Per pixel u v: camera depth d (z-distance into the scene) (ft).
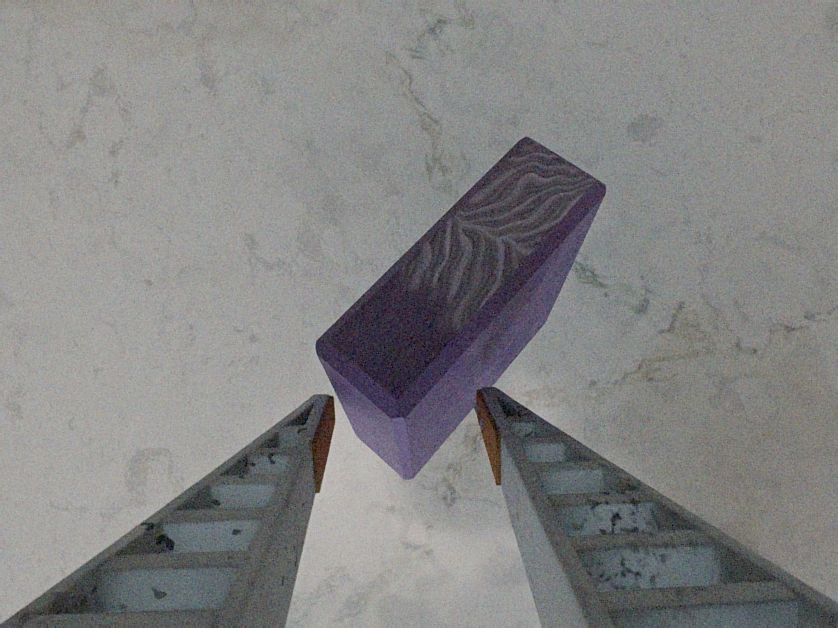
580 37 0.947
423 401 0.380
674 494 0.947
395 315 0.390
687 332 0.944
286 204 0.967
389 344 0.381
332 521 0.968
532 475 0.314
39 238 0.983
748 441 0.942
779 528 0.941
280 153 0.967
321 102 0.964
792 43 0.935
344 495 0.967
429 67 0.957
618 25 0.945
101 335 0.980
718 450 0.944
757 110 0.938
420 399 0.372
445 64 0.956
